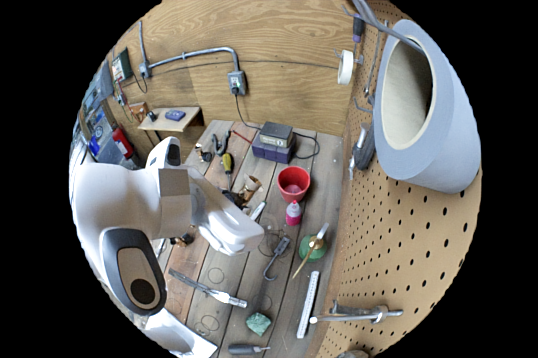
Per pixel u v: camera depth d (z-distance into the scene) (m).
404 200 0.162
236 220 0.253
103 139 2.607
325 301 0.436
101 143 2.532
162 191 0.173
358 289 0.210
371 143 0.262
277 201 0.671
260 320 0.409
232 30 0.574
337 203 0.655
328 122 0.877
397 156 0.089
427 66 0.077
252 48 0.643
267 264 0.541
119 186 0.125
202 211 0.236
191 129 1.163
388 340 0.064
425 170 0.060
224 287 0.494
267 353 0.341
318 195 0.678
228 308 0.450
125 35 0.430
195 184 0.258
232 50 0.648
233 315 0.435
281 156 0.729
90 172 0.094
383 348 0.054
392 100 0.117
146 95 0.956
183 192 0.200
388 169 0.099
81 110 1.349
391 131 0.111
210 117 1.037
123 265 0.097
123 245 0.106
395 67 0.100
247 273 0.524
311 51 0.603
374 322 0.097
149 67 0.735
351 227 0.357
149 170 0.181
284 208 0.654
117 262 0.091
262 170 0.753
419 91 0.105
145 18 0.387
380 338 0.081
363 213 0.301
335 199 0.665
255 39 0.603
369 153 0.276
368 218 0.269
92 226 0.083
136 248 0.119
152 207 0.158
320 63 0.638
